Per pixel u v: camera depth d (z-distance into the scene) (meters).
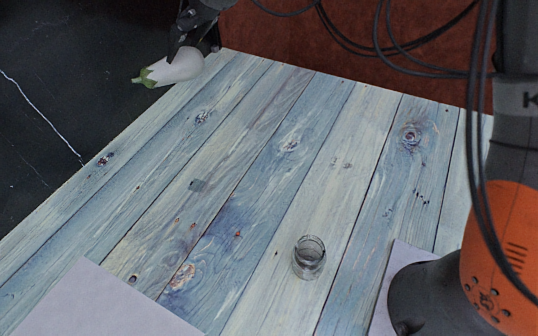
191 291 0.720
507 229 0.307
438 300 0.509
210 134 1.049
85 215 0.867
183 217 0.847
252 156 0.977
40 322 0.692
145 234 0.820
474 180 0.217
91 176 0.956
